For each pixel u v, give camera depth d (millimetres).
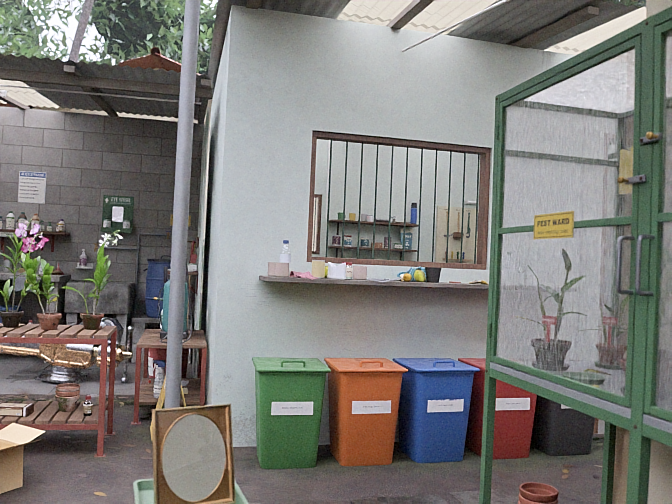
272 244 3579
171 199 6645
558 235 1729
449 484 3039
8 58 4045
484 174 3948
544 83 1837
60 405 3333
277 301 3582
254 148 3558
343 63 3694
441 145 3866
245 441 3528
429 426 3354
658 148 1364
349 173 7138
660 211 1362
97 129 6463
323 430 3642
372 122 3735
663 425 1310
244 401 3530
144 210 6575
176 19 27620
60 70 4461
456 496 2870
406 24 3882
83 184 6424
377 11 3677
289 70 3613
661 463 2027
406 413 3488
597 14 3272
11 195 6248
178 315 1820
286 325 3594
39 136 6319
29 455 3156
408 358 3679
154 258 6595
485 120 3922
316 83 3652
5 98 5550
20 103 6049
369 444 3277
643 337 1384
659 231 1361
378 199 7222
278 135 3593
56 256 6351
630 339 1425
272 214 3580
